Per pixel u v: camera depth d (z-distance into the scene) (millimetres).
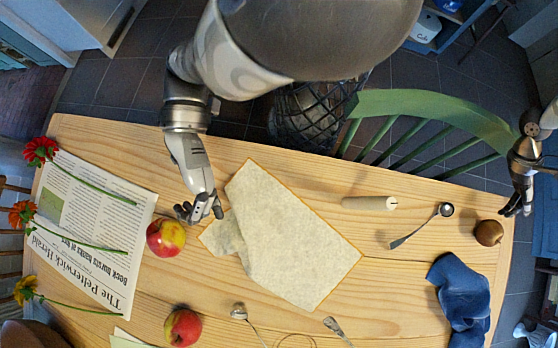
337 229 333
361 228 333
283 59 55
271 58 57
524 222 1040
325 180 347
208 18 67
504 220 330
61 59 1126
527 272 968
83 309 280
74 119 370
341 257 323
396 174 349
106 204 332
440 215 335
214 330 301
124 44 1282
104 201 333
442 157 414
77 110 1187
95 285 303
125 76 1225
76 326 287
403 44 1243
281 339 299
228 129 1148
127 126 365
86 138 361
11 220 254
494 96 1220
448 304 293
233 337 299
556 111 145
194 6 1335
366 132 1148
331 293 312
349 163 352
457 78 1234
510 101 1219
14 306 606
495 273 310
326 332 301
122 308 297
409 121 1163
